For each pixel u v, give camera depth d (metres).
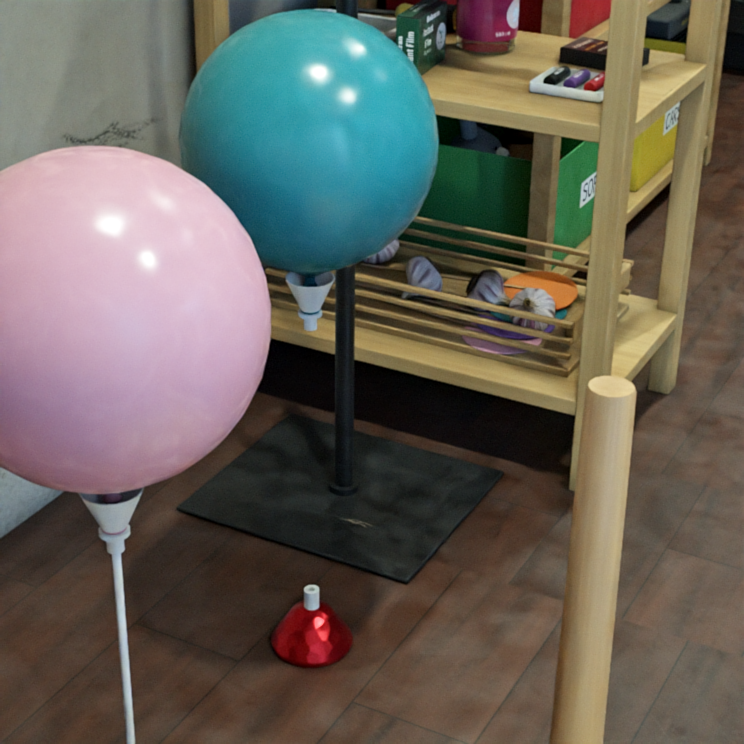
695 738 1.384
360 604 1.561
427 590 1.585
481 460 1.828
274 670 1.463
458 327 1.817
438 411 1.937
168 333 0.853
